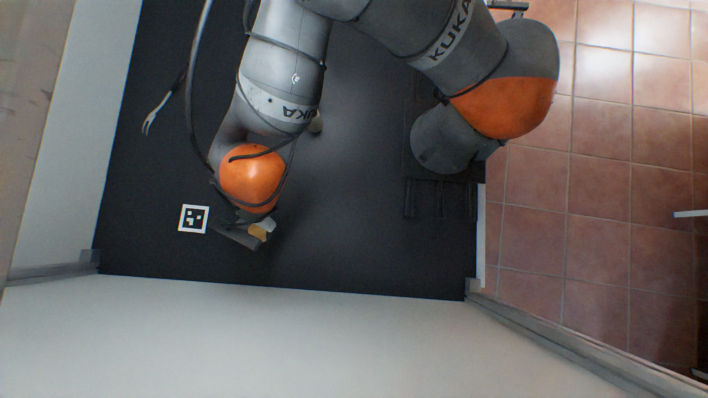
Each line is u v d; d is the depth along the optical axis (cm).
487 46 41.3
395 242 88.9
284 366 35.7
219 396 28.3
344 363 37.8
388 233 89.3
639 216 174.1
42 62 11.6
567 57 189.5
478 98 46.8
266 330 48.2
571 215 173.8
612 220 173.9
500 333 56.6
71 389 27.6
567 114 183.5
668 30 193.1
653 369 35.0
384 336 49.7
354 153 93.0
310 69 39.8
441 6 36.0
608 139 181.3
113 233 88.5
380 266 87.8
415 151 87.6
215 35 98.8
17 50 10.8
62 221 78.4
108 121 90.5
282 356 38.5
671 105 185.1
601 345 42.2
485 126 51.5
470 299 83.4
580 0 195.9
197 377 31.5
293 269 87.4
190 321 49.8
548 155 179.4
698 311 166.2
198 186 90.9
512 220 173.1
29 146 11.4
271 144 93.2
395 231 89.4
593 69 188.4
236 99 42.1
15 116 10.9
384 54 98.3
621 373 37.4
